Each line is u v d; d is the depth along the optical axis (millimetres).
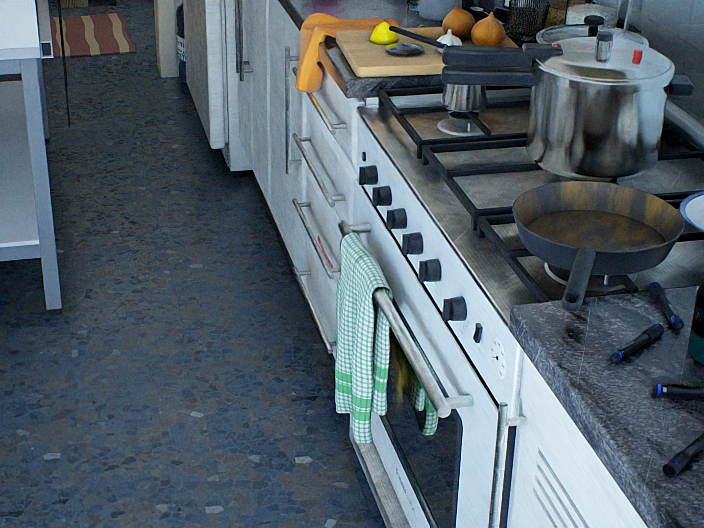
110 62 5337
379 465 2459
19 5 2943
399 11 2843
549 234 1793
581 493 1471
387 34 2529
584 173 1966
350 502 2657
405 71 2420
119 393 3020
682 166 2165
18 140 3873
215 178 4223
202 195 4093
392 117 2358
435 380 2024
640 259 1674
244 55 3807
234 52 4009
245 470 2751
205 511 2620
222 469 2753
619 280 1764
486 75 1989
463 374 1877
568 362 1474
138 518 2595
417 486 2213
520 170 2042
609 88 1890
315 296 3021
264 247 3755
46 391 3021
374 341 2235
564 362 1474
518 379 1673
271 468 2760
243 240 3795
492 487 1675
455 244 1869
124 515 2603
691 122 2210
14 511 2608
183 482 2708
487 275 1780
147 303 3427
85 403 2978
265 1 3341
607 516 1402
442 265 1953
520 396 1656
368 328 2183
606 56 1951
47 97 4922
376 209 2374
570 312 1584
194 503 2644
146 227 3865
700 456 1308
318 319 2839
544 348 1503
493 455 1771
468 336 1855
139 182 4179
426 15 2781
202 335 3277
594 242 1772
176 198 4067
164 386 3052
